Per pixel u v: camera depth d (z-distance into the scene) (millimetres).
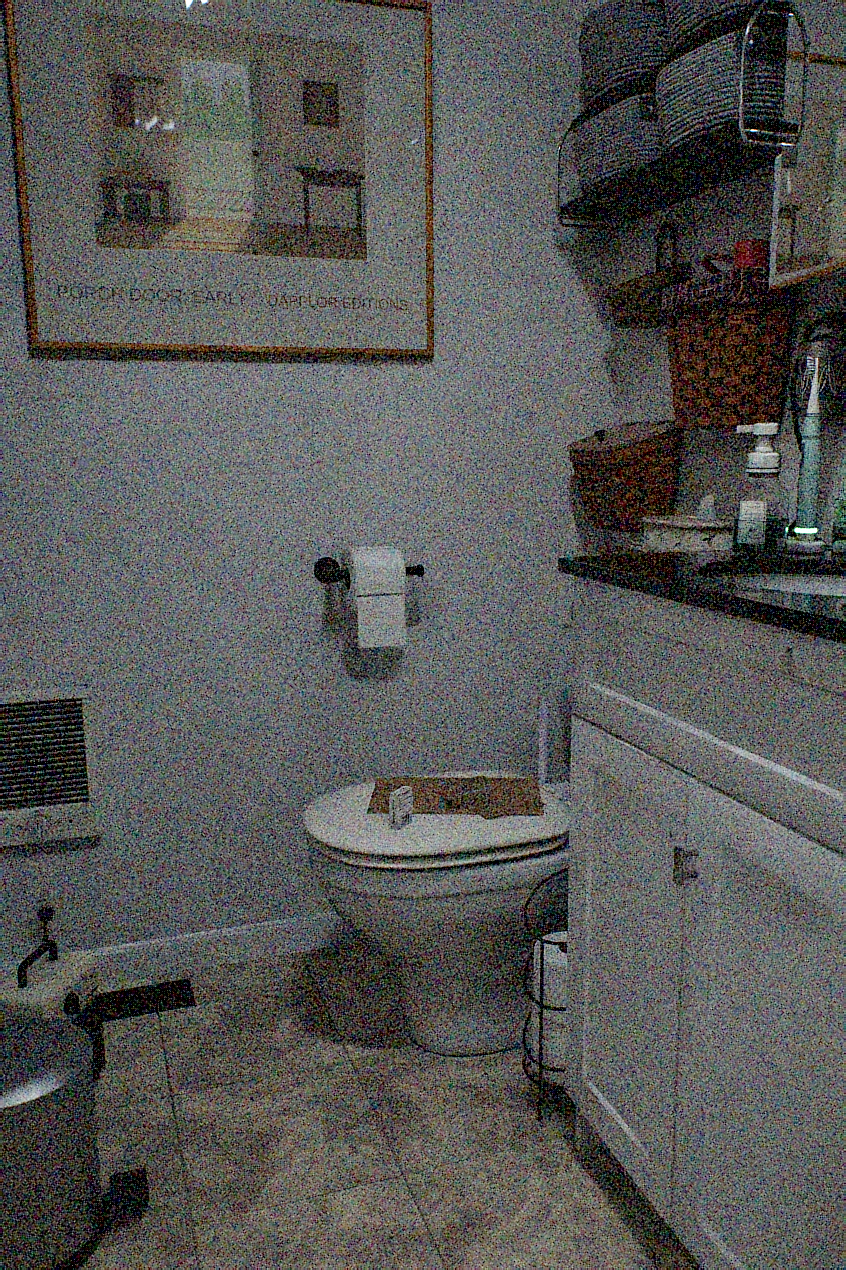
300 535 2074
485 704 2272
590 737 1408
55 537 1926
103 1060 1775
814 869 987
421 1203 1482
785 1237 1082
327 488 2075
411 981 1832
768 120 1517
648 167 1745
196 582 2024
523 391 2173
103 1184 1526
